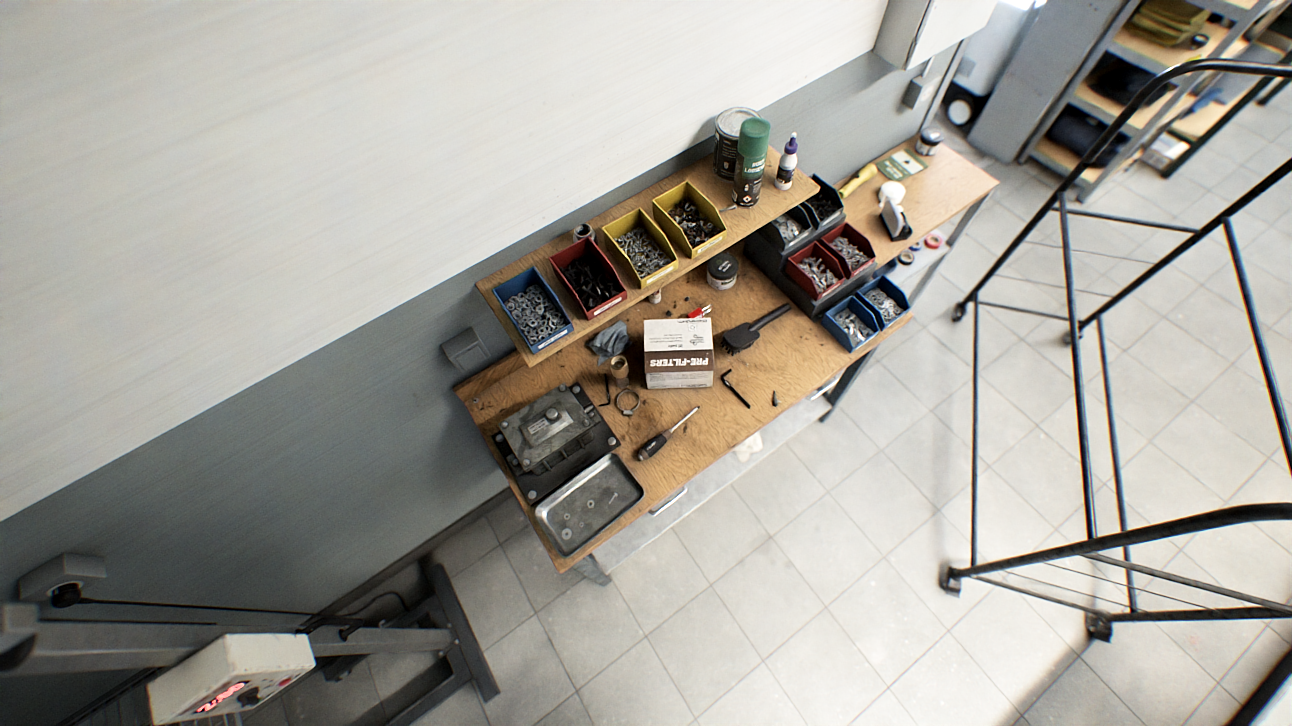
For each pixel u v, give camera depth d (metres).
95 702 1.233
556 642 1.918
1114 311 2.428
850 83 1.460
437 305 1.152
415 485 1.668
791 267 1.452
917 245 2.064
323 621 1.118
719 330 1.496
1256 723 1.572
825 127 1.549
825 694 1.792
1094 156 1.633
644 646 1.894
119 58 0.589
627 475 1.292
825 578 1.965
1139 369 2.285
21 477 0.879
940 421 2.228
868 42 1.372
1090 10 2.235
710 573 1.997
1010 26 2.621
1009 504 2.050
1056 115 2.619
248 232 0.806
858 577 1.959
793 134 1.125
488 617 1.971
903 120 1.807
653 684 1.836
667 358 1.349
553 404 1.278
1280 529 1.949
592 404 1.398
